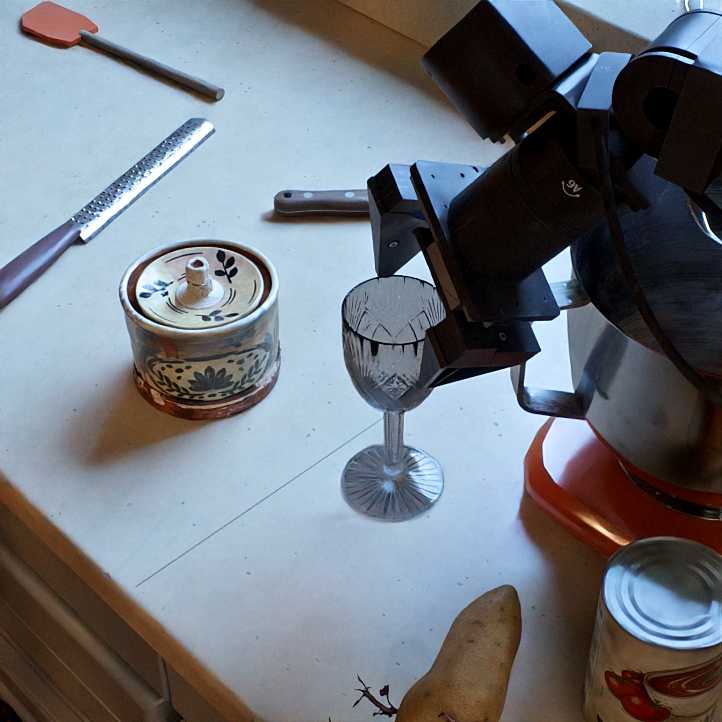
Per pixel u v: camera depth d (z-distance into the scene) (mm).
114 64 1423
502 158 790
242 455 1028
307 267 1185
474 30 737
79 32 1451
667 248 989
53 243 1185
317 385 1081
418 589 938
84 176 1282
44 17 1478
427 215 818
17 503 1011
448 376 879
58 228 1201
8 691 1389
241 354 1024
